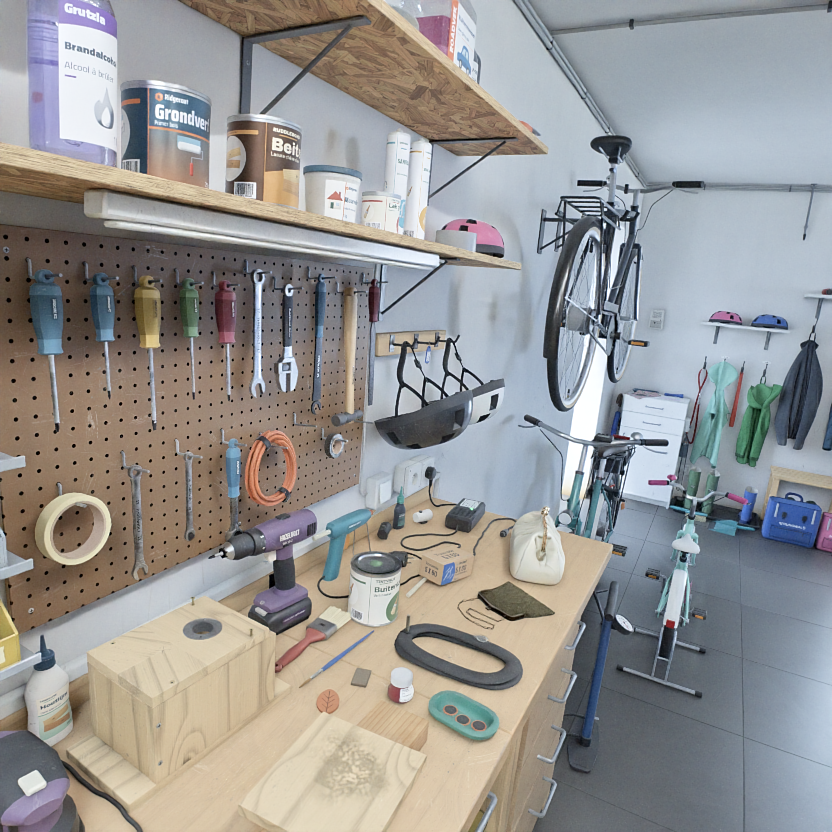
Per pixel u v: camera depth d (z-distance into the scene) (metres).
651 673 2.565
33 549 0.788
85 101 0.575
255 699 0.899
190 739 0.794
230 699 0.850
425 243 1.169
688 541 2.718
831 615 3.188
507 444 2.674
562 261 1.827
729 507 4.784
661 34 2.128
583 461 2.407
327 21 0.890
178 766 0.783
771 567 3.763
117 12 0.777
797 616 3.153
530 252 2.486
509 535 1.703
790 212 4.297
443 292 1.819
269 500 1.137
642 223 4.805
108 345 0.836
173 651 0.819
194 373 0.985
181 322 0.943
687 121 3.098
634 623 2.968
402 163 1.200
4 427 0.728
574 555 1.604
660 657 2.481
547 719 1.473
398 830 0.737
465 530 1.687
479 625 1.226
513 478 2.857
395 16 0.876
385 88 1.182
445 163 1.682
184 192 0.654
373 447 1.608
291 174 0.824
